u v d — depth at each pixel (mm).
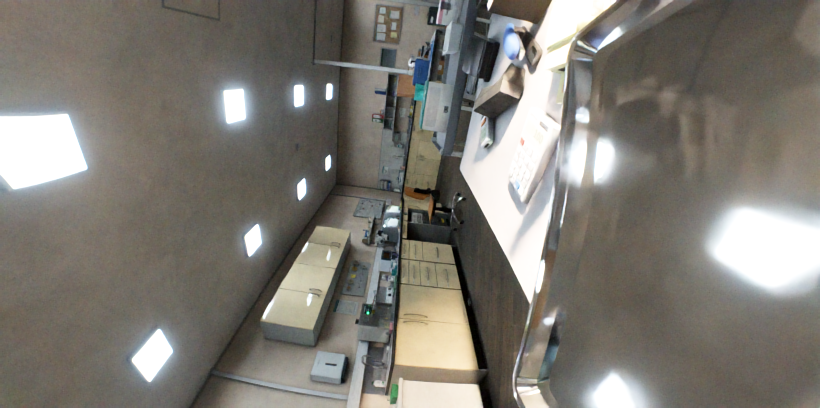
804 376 62
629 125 148
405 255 3483
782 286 67
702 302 90
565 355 180
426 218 4610
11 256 793
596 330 155
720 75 89
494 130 651
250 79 2420
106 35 998
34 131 794
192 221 1912
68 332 979
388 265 3826
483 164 712
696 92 100
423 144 5741
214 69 1886
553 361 193
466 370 2123
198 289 2039
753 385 70
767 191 72
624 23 143
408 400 1876
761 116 75
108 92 1077
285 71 3126
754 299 72
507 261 2144
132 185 1328
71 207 974
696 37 99
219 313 2364
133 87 1220
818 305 61
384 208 5959
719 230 87
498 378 1931
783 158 69
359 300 3431
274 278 3544
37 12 784
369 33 5245
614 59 161
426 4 4949
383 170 6648
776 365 66
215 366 2291
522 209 457
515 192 494
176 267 1767
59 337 945
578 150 194
